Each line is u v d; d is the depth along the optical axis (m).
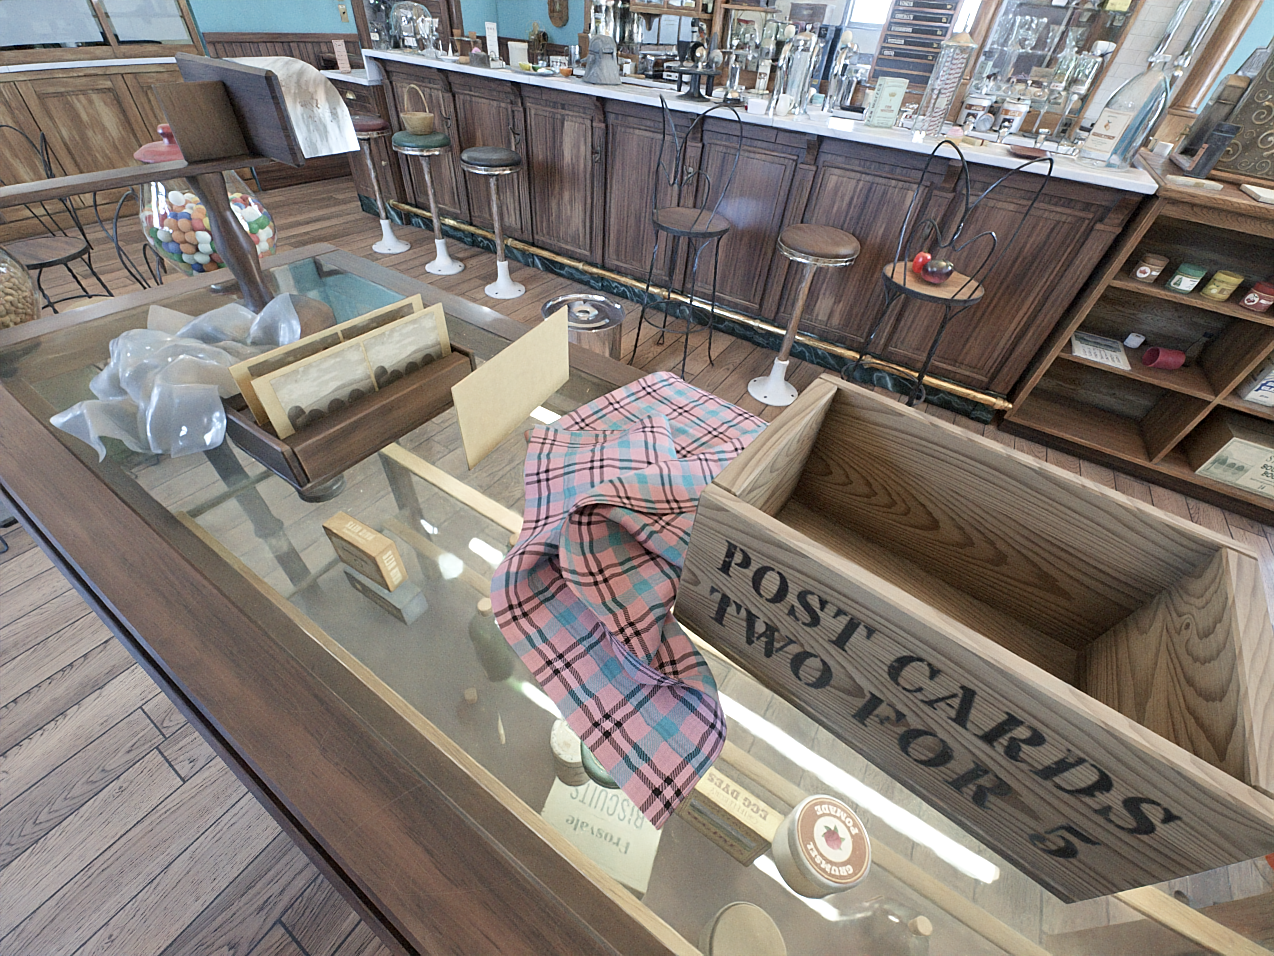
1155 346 2.203
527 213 3.282
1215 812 0.177
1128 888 0.219
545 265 3.449
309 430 0.408
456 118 3.198
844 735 0.294
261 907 1.001
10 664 1.307
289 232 3.670
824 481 0.404
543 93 2.784
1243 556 0.258
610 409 0.528
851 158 2.193
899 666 0.239
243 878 1.032
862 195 2.236
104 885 1.003
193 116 0.470
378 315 0.460
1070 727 0.198
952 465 0.333
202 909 0.991
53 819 1.075
